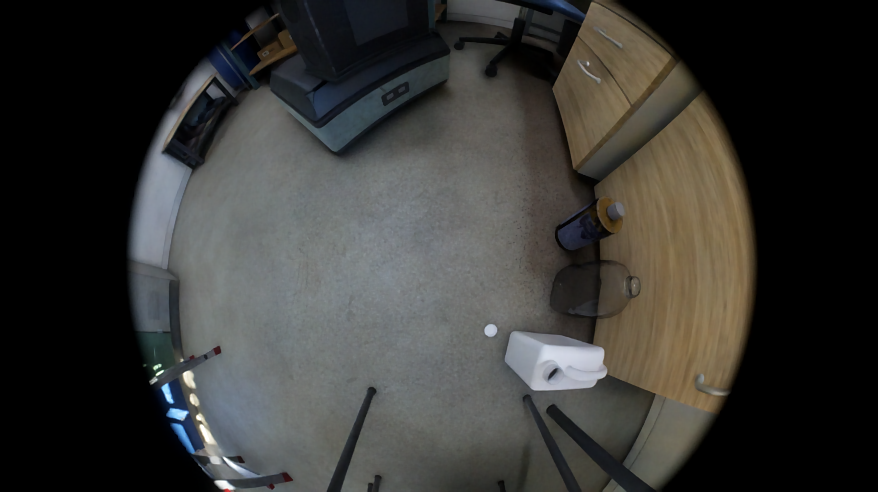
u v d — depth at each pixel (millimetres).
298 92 347
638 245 326
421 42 374
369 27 226
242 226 555
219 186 591
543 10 285
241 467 254
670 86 93
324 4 105
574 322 509
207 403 424
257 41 395
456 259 534
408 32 297
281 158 591
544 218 550
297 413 466
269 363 489
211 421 401
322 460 436
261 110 657
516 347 436
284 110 639
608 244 442
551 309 515
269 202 565
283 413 462
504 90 627
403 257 535
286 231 548
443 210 552
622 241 385
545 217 550
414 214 551
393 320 514
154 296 274
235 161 607
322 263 534
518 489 417
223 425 412
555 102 625
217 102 491
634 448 385
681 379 136
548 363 301
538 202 556
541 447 450
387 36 279
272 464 404
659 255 259
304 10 95
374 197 559
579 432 306
